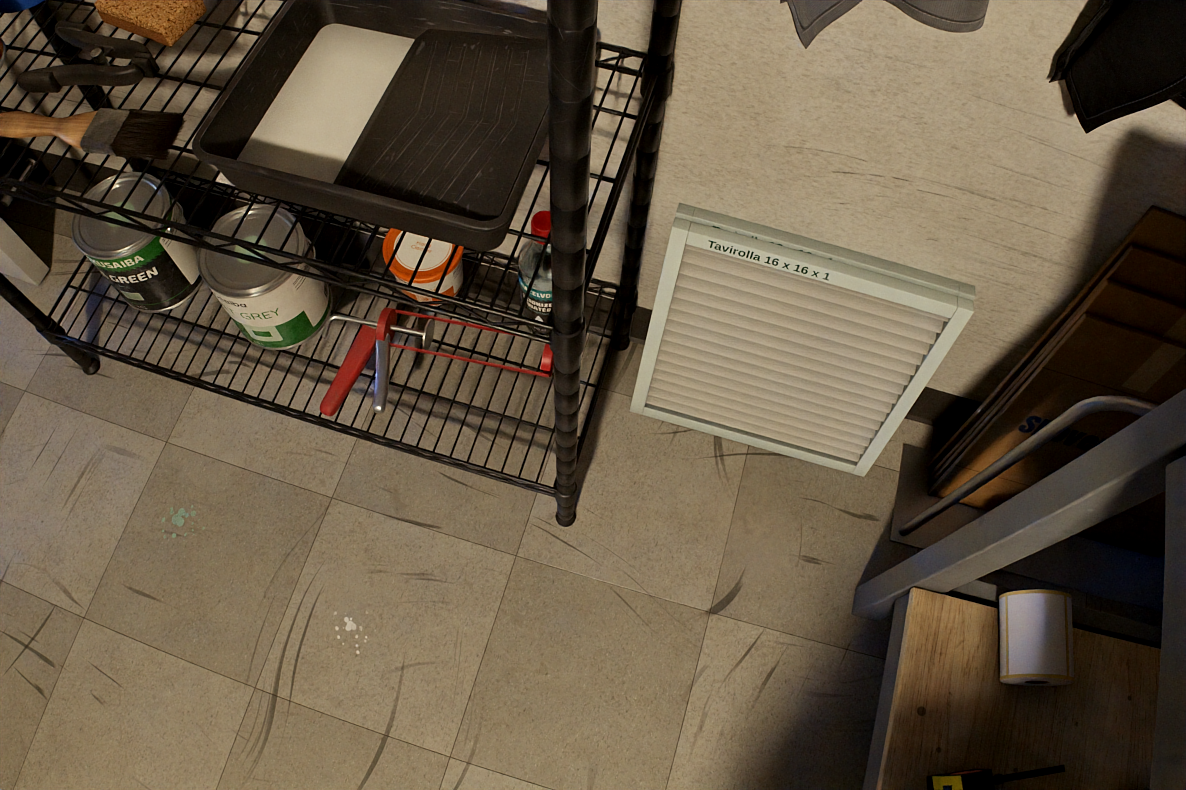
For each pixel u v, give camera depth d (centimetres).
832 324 108.1
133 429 128.0
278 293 106.0
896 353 109.1
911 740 90.9
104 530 120.7
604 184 105.2
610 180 75.6
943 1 61.4
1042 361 99.8
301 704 111.9
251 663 113.9
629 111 91.9
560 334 68.1
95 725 108.3
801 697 115.7
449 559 122.1
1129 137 73.2
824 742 113.1
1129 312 89.0
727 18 76.5
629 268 115.4
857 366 112.9
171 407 130.0
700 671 116.8
